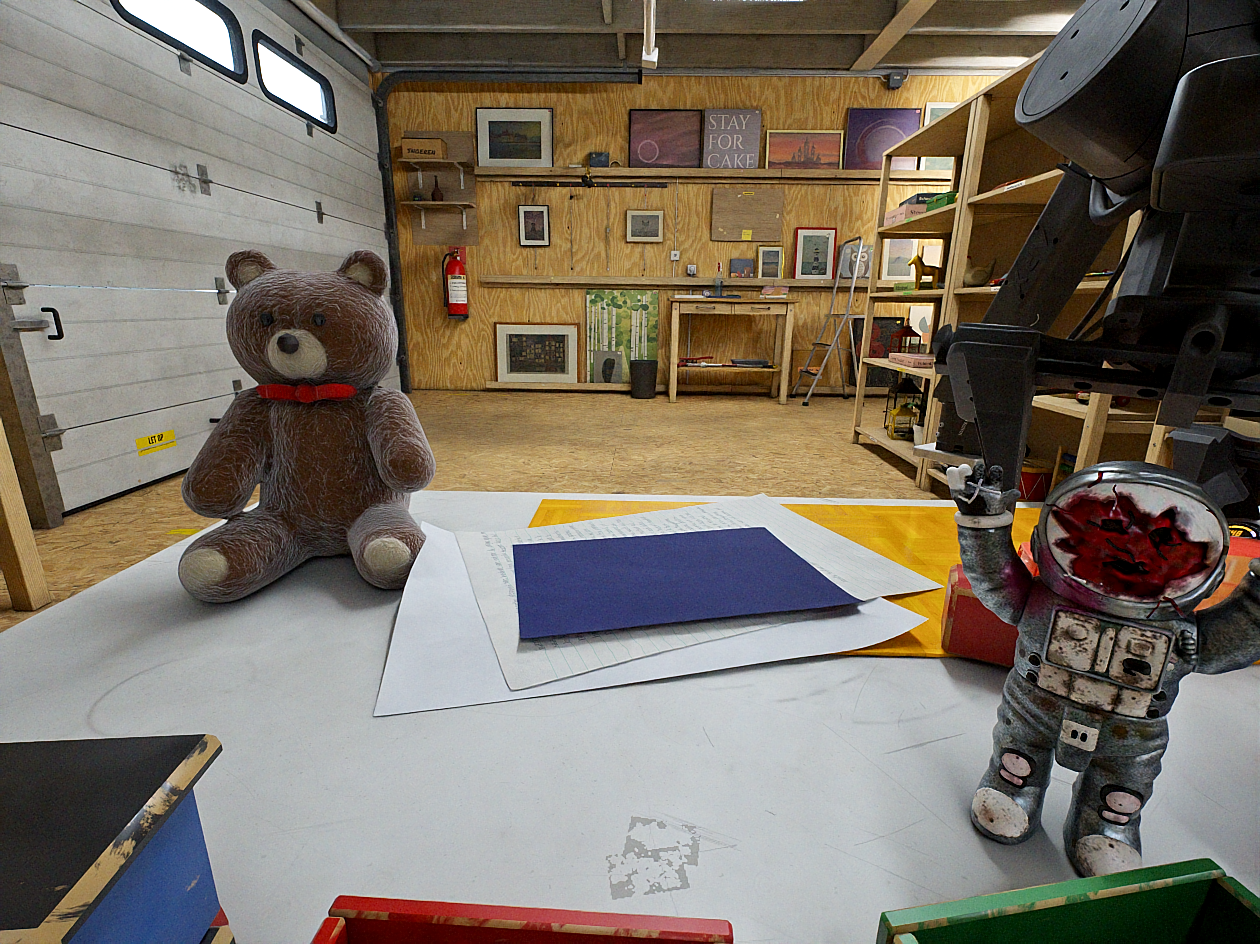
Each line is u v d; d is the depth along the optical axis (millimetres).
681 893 196
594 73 4394
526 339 5116
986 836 219
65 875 111
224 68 2830
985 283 2510
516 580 405
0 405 1885
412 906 131
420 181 4798
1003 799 216
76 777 134
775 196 4768
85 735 263
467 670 310
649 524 513
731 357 5136
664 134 4661
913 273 4878
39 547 1851
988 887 199
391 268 4739
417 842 213
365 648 332
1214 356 200
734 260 4904
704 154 4669
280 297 378
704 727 273
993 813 215
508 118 4663
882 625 349
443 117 4686
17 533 1432
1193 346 204
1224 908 139
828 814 227
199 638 340
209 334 2777
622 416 4140
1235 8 196
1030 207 2231
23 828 121
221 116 2824
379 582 386
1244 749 264
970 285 2527
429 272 5003
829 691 300
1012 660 312
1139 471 179
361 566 384
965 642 320
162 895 136
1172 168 166
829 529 511
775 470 2827
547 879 200
